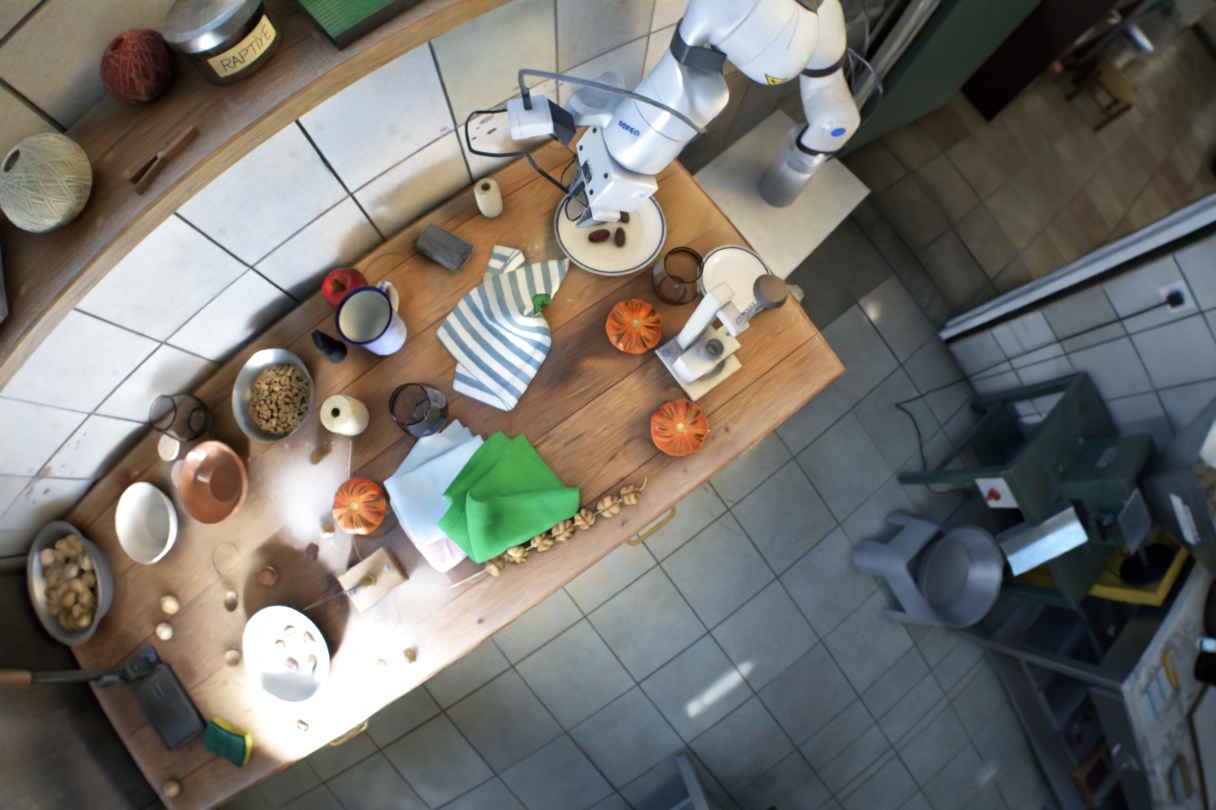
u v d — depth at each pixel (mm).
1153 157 2090
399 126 656
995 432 1575
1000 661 1460
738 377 862
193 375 797
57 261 297
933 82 1560
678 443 797
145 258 524
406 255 862
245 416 777
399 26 333
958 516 1720
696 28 313
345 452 816
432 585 797
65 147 257
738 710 1602
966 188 1908
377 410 827
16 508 638
